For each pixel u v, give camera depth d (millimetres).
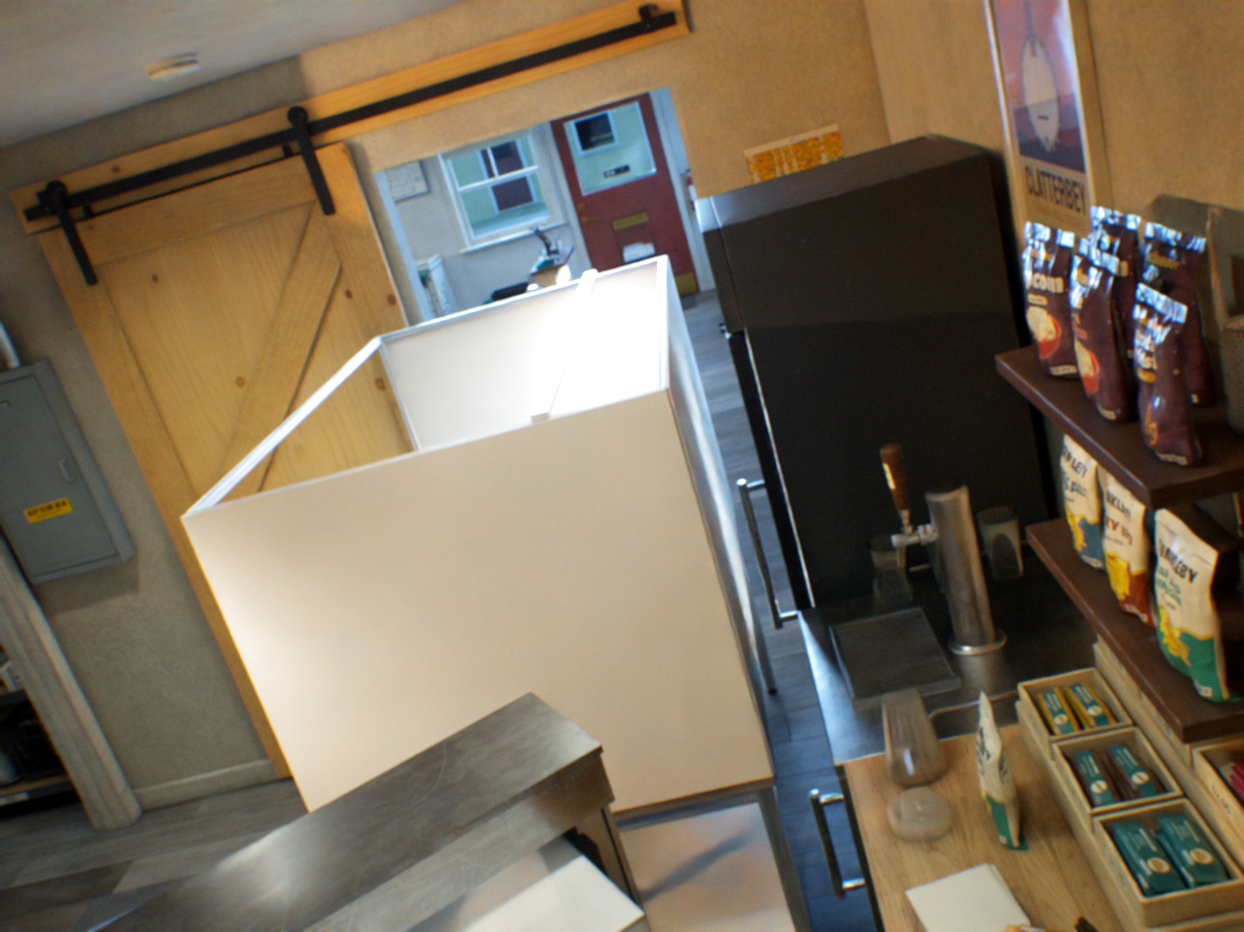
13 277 3751
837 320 2404
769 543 5131
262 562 2177
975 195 2309
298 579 2187
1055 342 1513
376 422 3848
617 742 2289
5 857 4392
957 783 1840
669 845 2967
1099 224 1522
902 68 3069
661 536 2136
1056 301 1477
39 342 3823
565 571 2165
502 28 3446
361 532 2150
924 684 2122
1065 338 1493
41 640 4104
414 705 2274
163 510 3961
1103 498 1556
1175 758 1545
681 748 2290
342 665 2248
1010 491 2521
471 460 2095
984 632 2213
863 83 3467
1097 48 1658
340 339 3755
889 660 2271
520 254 11034
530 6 3423
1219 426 1254
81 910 3893
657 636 2207
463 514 2132
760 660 3900
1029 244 1552
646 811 2350
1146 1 1455
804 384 2453
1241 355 1170
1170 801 1515
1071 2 1655
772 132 3523
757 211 2404
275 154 3573
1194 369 1300
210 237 3655
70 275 3691
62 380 3866
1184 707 1280
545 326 3577
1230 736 1492
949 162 2292
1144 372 1198
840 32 3420
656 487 2103
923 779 1873
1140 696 1674
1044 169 1989
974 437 2482
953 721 2031
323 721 2292
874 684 2206
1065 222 1947
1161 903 1371
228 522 2151
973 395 2450
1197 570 1231
